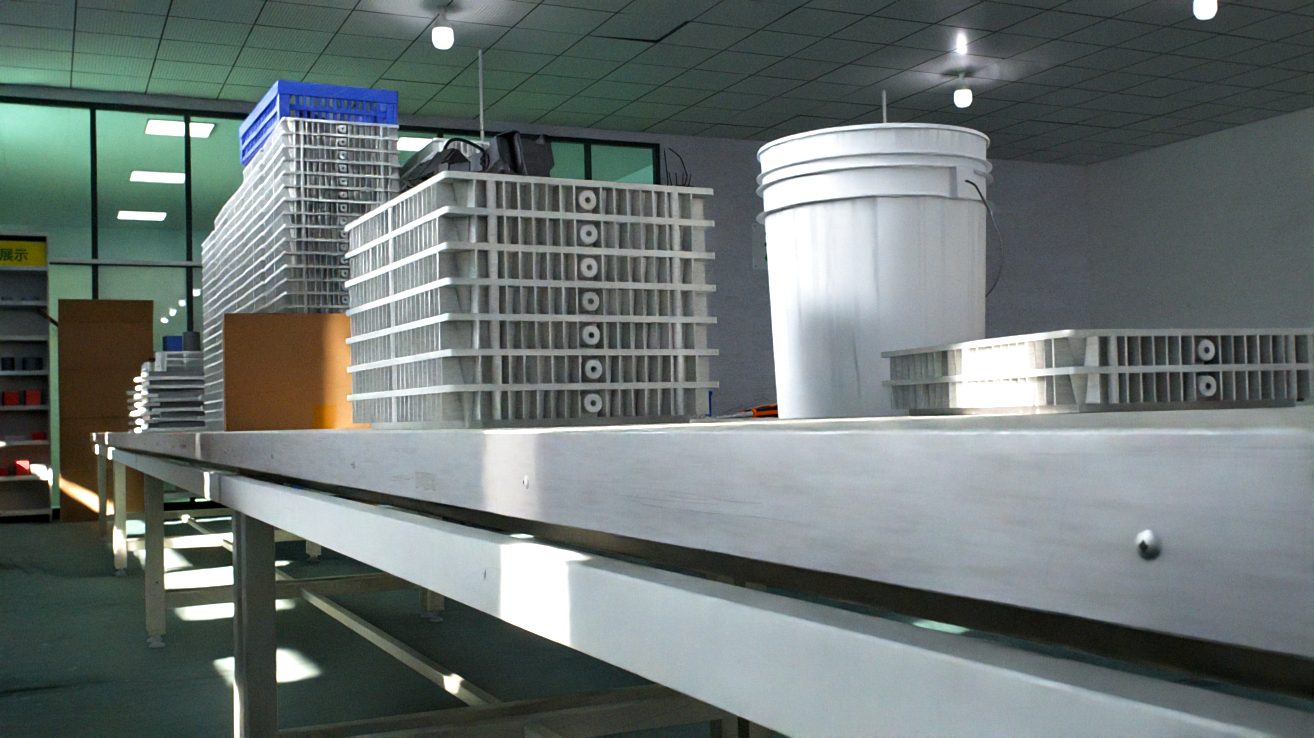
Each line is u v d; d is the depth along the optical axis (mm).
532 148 1945
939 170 1599
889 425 556
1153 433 332
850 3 9506
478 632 4509
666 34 10220
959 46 10704
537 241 1227
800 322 1642
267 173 3358
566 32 10033
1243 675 368
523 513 773
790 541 495
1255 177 13910
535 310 1204
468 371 1190
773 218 1686
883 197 1586
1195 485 320
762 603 564
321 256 3147
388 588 4715
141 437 3942
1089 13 9904
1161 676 3483
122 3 9081
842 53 10823
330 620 4877
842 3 9501
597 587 709
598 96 12056
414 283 1250
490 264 1186
